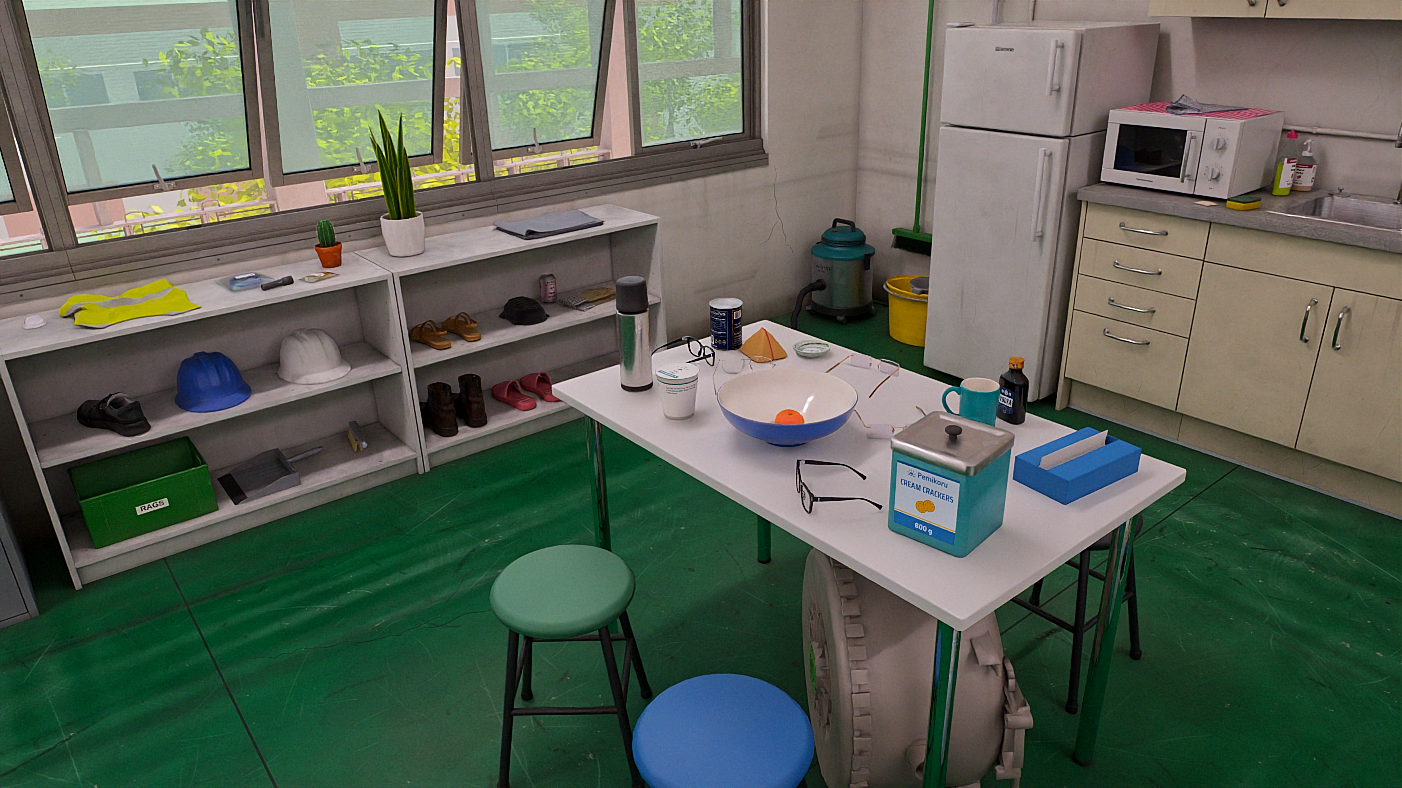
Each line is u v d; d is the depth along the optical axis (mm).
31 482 2985
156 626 2619
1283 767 2039
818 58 4585
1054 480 1679
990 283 3738
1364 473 2993
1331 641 2419
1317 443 3022
